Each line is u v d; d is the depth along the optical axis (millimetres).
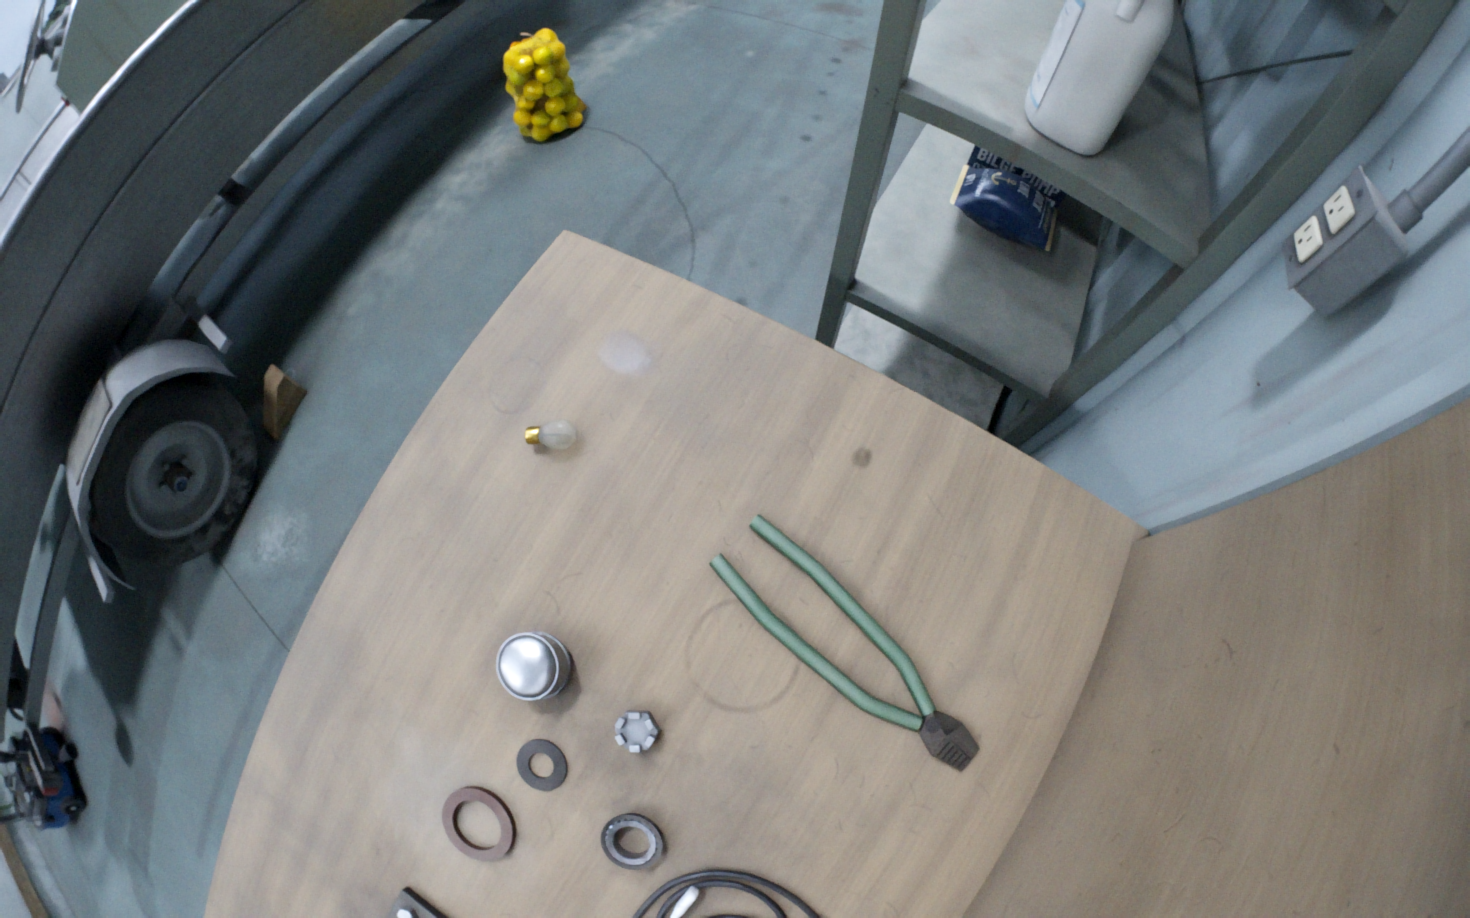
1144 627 344
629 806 367
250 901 305
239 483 1279
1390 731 98
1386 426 170
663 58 1899
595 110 1794
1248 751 183
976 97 500
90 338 753
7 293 394
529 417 462
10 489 552
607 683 397
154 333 1017
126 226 721
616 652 404
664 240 1582
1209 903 143
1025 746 374
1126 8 295
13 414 521
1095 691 365
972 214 872
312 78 1073
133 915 766
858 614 399
